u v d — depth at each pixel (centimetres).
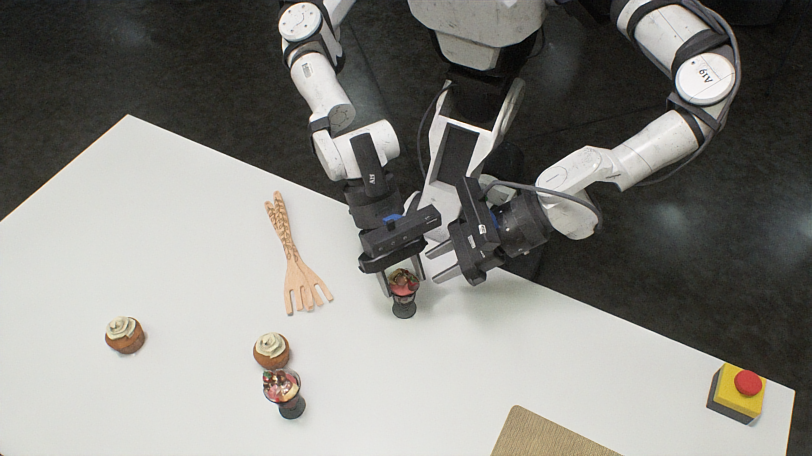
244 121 252.9
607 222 216.1
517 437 96.7
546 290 114.1
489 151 134.3
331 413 100.1
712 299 195.6
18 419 100.2
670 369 103.7
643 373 103.4
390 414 99.8
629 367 104.1
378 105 257.6
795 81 262.9
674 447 95.5
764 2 295.5
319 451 96.2
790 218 215.7
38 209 128.9
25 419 100.2
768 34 284.6
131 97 264.2
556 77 267.1
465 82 130.3
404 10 301.8
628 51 277.9
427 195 142.0
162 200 129.9
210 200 129.6
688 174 229.8
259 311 112.4
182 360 106.5
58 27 299.1
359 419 99.4
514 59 117.2
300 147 242.6
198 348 107.9
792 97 256.3
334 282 116.1
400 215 93.2
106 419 100.0
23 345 108.8
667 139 86.4
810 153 235.6
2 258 121.0
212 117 254.9
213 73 273.4
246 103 260.0
